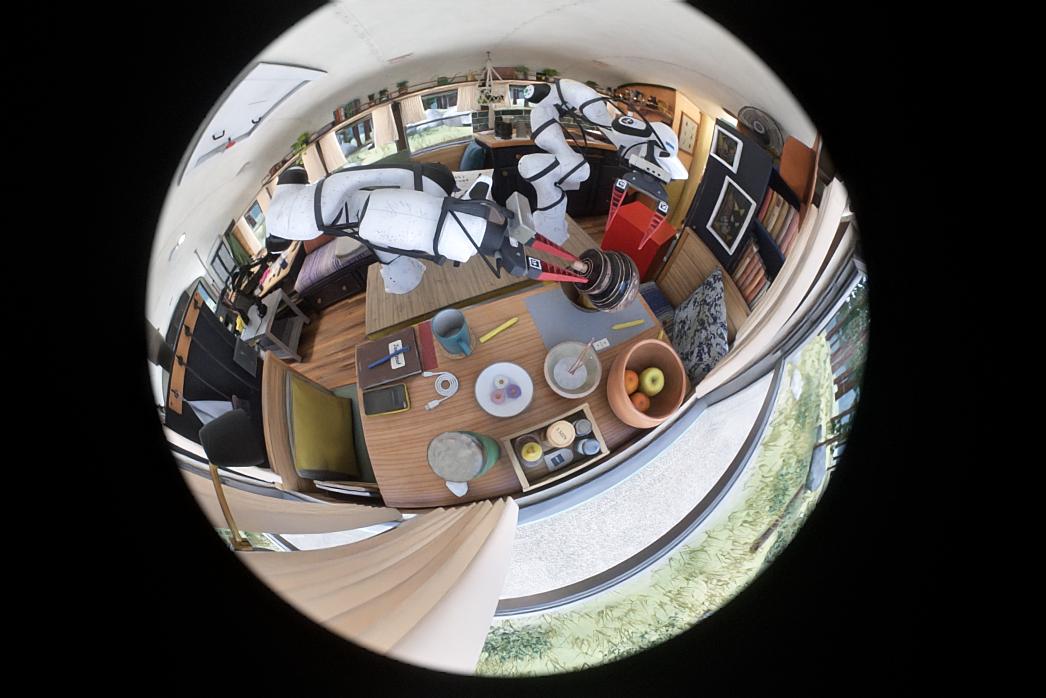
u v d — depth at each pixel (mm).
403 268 718
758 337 171
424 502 364
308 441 392
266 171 529
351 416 687
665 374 468
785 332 112
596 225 2063
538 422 485
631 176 349
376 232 242
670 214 1981
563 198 713
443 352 580
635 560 53
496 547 94
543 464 421
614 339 589
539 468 416
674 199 1766
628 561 58
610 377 445
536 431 466
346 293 1581
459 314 541
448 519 195
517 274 319
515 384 531
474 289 781
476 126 1441
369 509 220
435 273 830
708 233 601
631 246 1253
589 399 507
